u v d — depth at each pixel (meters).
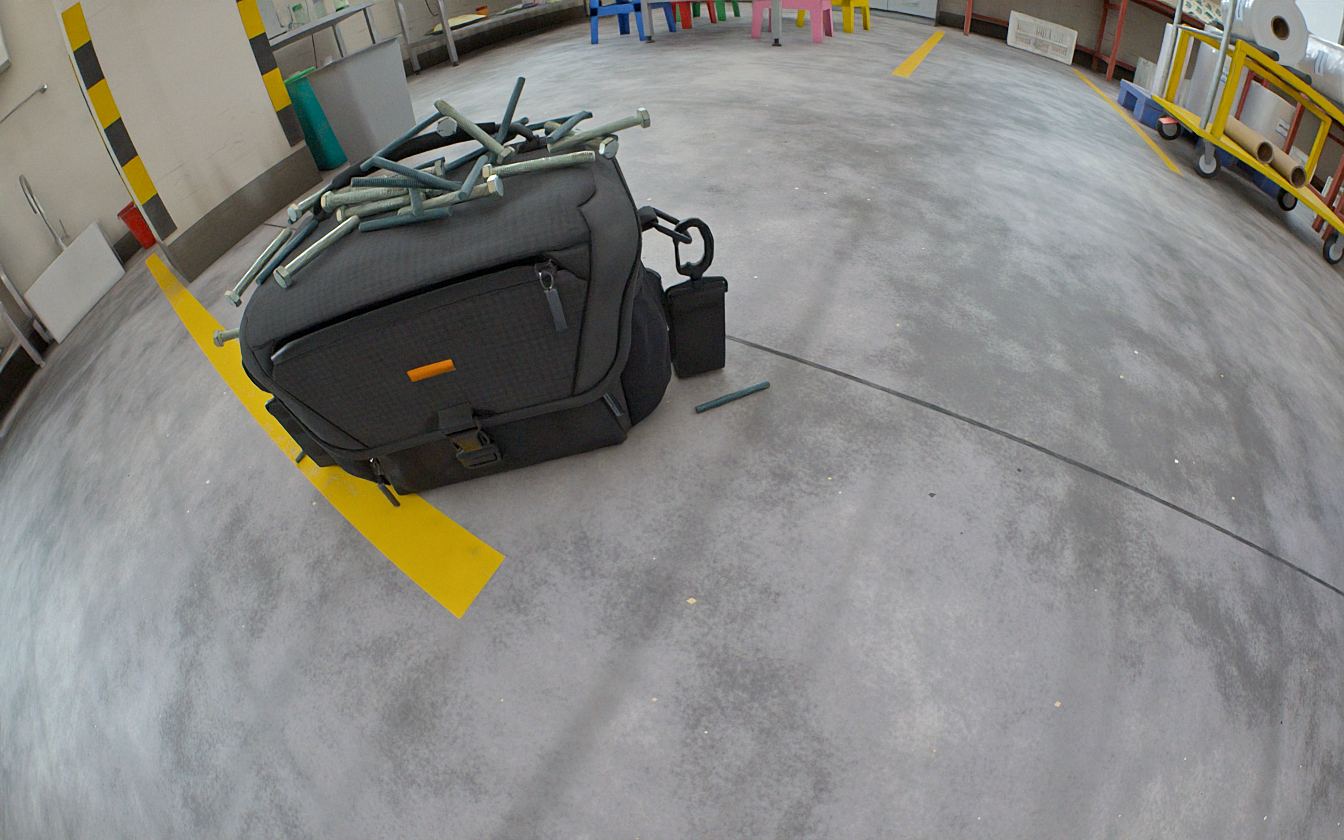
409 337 0.258
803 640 0.302
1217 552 0.274
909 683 0.273
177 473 0.440
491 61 2.166
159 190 0.683
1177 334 0.455
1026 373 0.430
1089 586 0.289
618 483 0.392
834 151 0.801
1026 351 0.450
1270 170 0.715
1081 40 2.349
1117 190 0.751
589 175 0.272
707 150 0.825
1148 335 0.456
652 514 0.372
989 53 1.969
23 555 0.347
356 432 0.300
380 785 0.243
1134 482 0.337
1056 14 2.321
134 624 0.303
